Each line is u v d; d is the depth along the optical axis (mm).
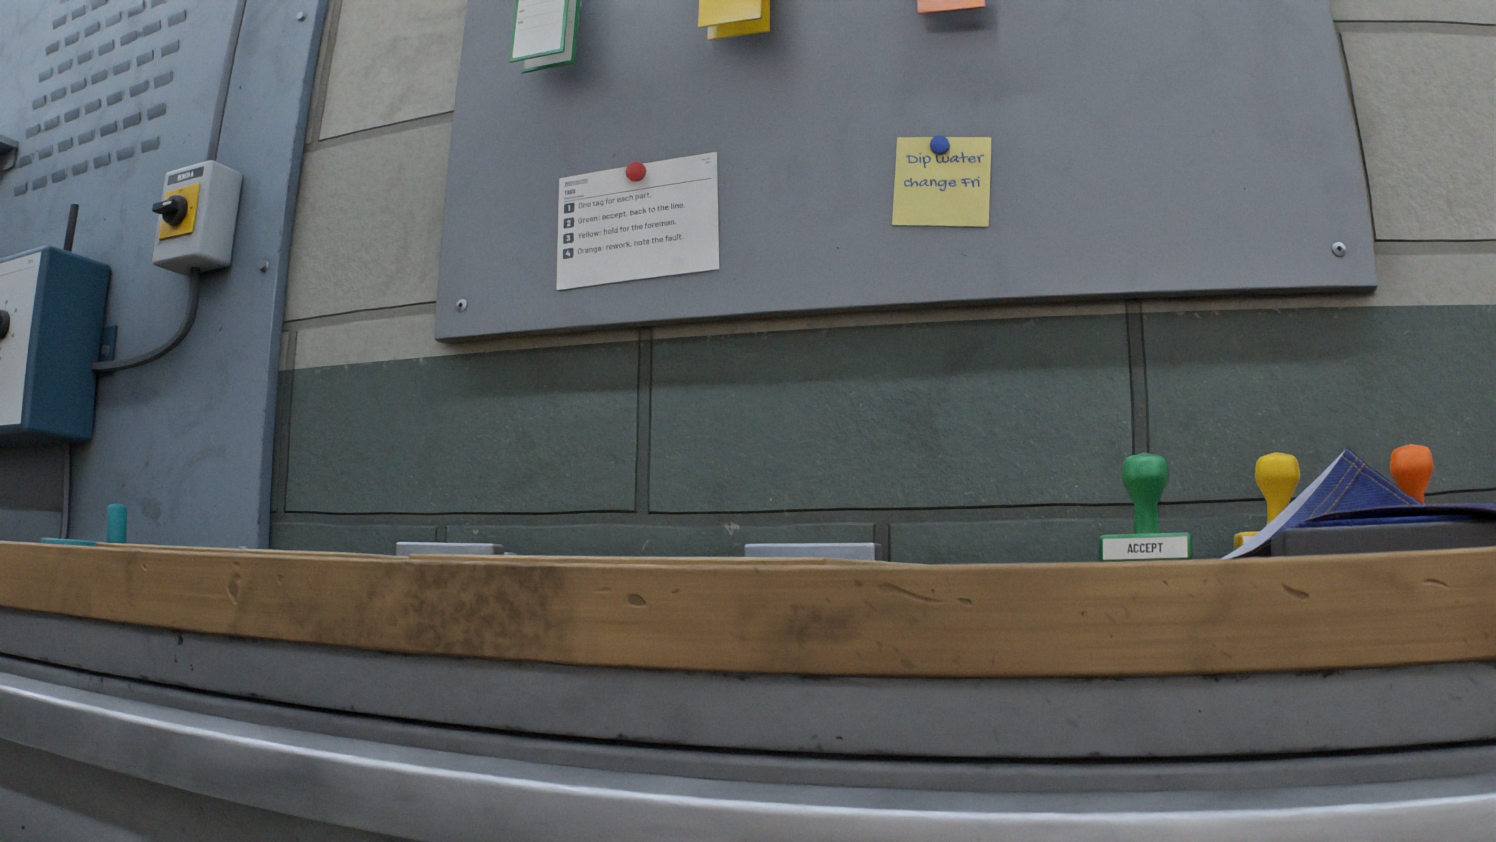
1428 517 346
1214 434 781
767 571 301
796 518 877
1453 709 240
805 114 894
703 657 304
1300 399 762
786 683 299
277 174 1083
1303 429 759
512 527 958
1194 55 794
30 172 1260
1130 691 270
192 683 369
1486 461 706
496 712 326
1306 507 595
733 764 301
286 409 1060
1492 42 729
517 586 325
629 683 314
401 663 339
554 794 285
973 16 857
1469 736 237
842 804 265
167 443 1089
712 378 915
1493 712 236
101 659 388
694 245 909
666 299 912
